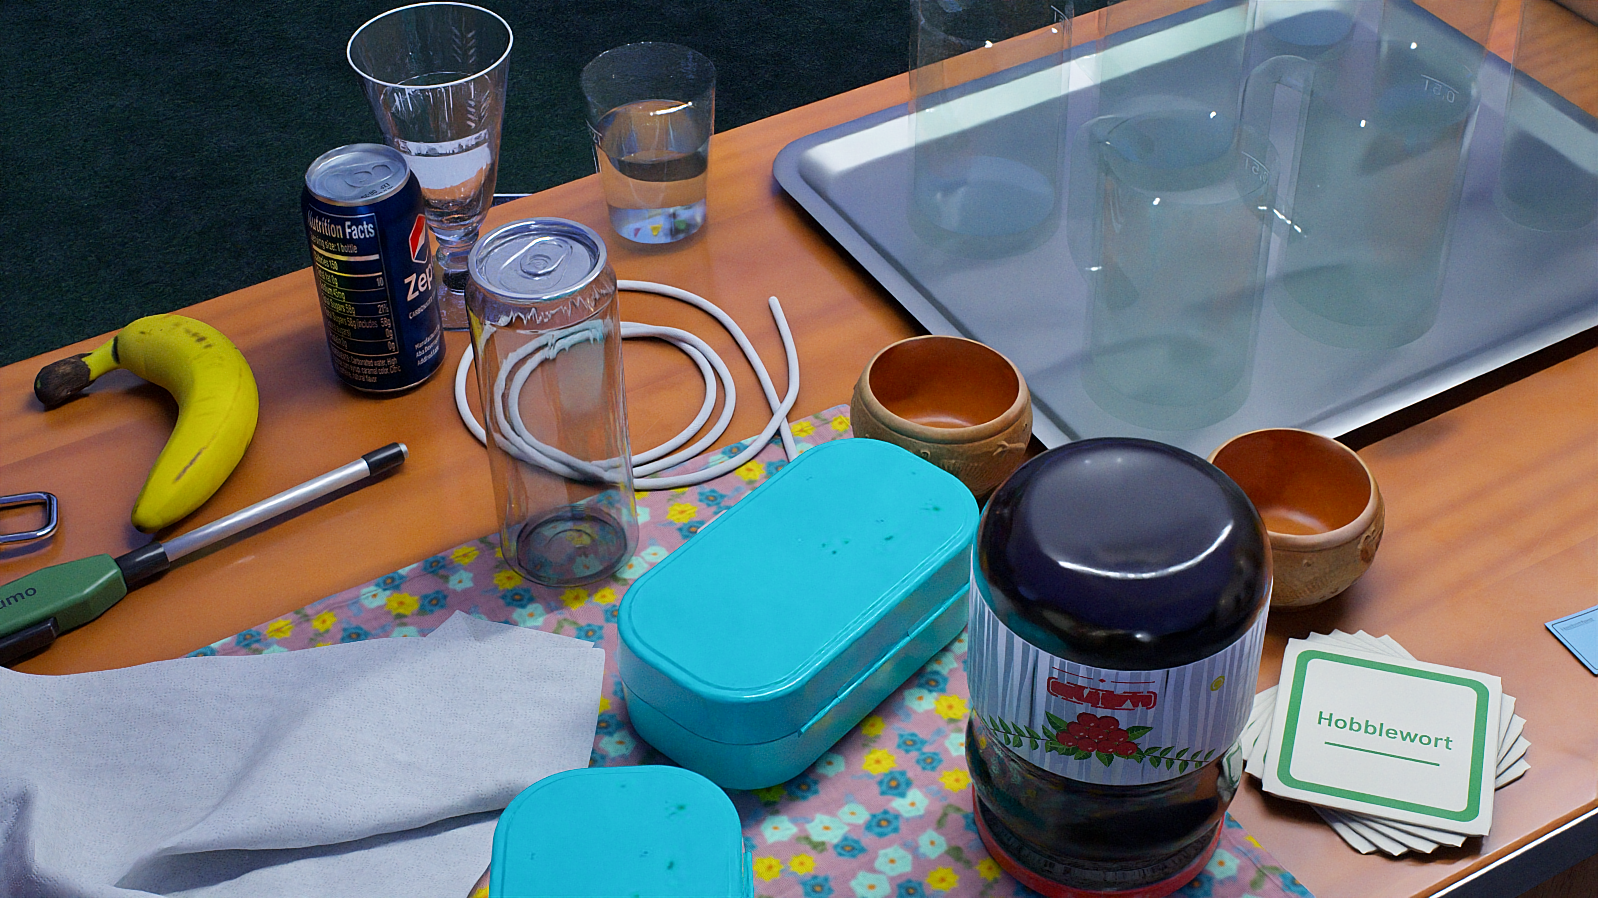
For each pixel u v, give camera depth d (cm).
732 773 95.5
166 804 97.0
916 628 98.7
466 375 119.1
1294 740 97.4
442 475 113.2
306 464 114.0
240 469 113.8
